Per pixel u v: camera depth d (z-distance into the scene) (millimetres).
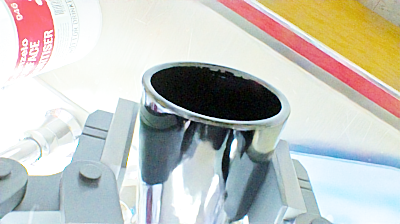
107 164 122
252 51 424
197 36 437
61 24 403
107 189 112
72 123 500
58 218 111
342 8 949
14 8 357
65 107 504
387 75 663
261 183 151
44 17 384
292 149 437
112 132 134
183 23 438
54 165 533
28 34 367
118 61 472
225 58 434
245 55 427
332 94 411
